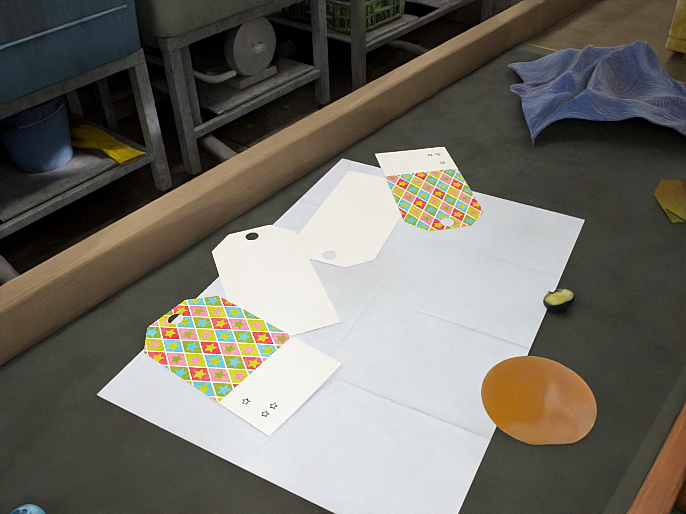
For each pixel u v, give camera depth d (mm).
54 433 283
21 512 240
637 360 306
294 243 382
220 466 268
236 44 2158
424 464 265
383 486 258
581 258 367
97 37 1633
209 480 263
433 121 502
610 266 361
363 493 256
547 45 640
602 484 256
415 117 508
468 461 266
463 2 2816
